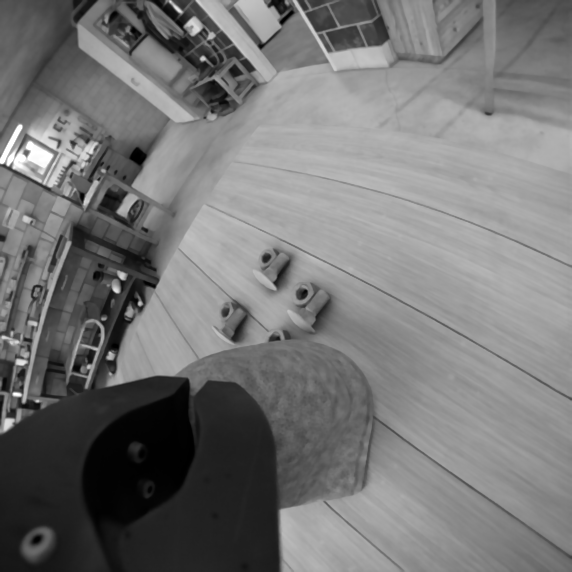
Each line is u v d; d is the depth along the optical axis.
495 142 0.877
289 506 0.176
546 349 0.142
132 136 3.964
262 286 0.334
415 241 0.241
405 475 0.171
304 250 0.316
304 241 0.320
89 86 2.965
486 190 0.209
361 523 0.170
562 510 0.092
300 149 0.387
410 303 0.226
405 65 1.342
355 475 0.188
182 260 0.470
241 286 0.356
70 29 2.225
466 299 0.196
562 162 0.671
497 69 0.936
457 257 0.211
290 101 1.918
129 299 2.347
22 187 1.347
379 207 0.276
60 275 1.439
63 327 2.028
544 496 0.103
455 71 1.099
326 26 1.319
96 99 3.163
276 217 0.362
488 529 0.115
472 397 0.167
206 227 0.459
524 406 0.138
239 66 2.194
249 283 0.349
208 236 0.444
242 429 0.056
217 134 2.475
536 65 0.797
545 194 0.170
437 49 1.082
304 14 1.284
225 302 0.343
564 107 0.686
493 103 0.917
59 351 2.061
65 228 1.749
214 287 0.388
